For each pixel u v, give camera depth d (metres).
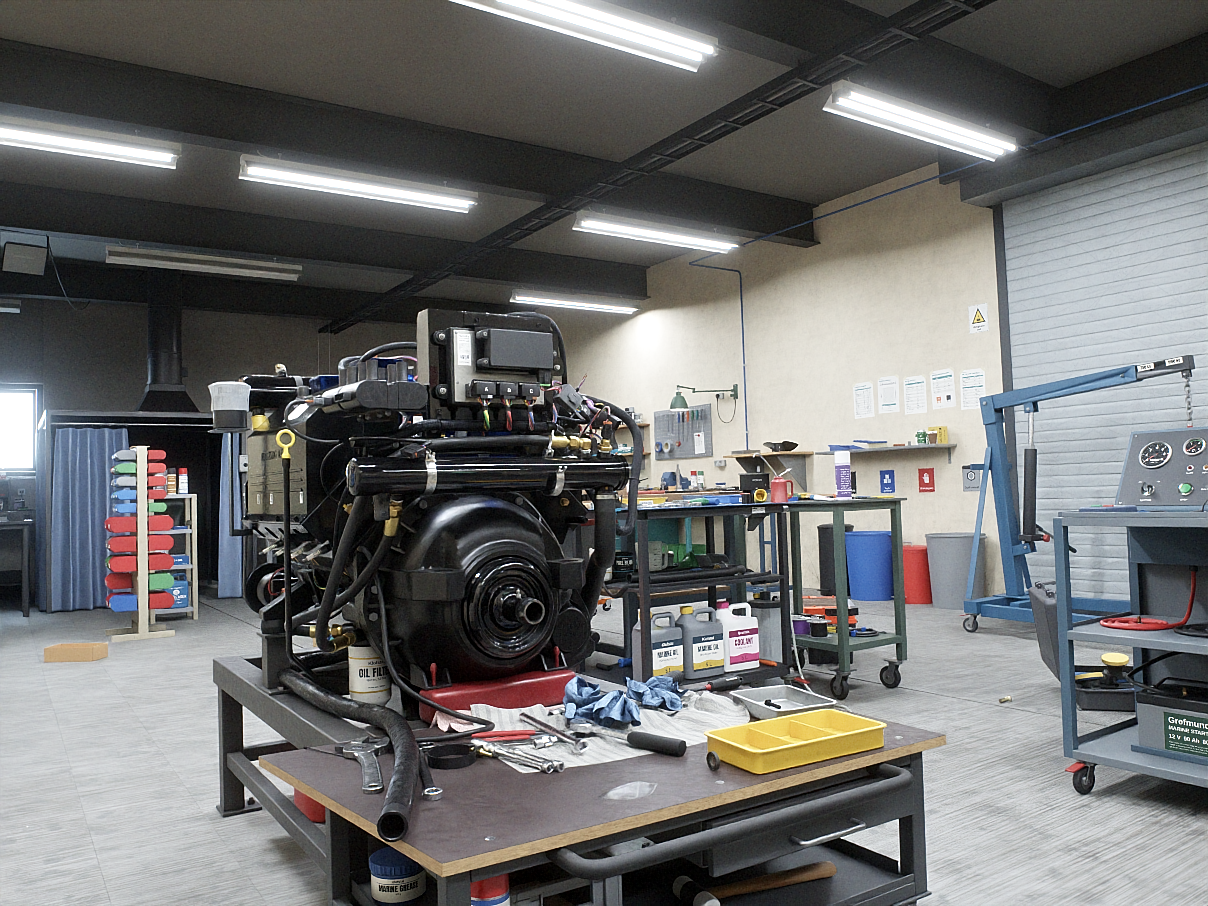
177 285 9.207
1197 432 2.741
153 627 6.660
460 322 1.971
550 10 3.798
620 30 3.995
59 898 2.114
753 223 7.775
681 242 7.450
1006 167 6.199
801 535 8.299
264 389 2.484
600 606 7.384
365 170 5.948
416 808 1.374
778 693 1.986
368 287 10.775
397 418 1.952
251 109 5.513
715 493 4.432
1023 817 2.457
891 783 1.494
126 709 4.103
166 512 9.375
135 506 6.287
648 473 10.226
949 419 7.014
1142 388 5.737
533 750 1.669
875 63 4.898
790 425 8.416
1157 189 5.654
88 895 2.130
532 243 9.113
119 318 10.079
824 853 1.800
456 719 1.870
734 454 8.482
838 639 3.872
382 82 5.457
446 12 4.684
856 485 7.770
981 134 5.221
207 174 6.878
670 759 1.589
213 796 2.850
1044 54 5.321
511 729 1.805
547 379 1.996
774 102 4.949
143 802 2.804
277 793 2.305
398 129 6.036
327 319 10.824
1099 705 3.543
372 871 1.635
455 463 1.858
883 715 3.613
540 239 8.978
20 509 8.931
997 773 2.840
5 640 6.349
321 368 11.305
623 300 10.033
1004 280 6.525
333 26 4.781
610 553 2.081
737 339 9.014
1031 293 6.363
